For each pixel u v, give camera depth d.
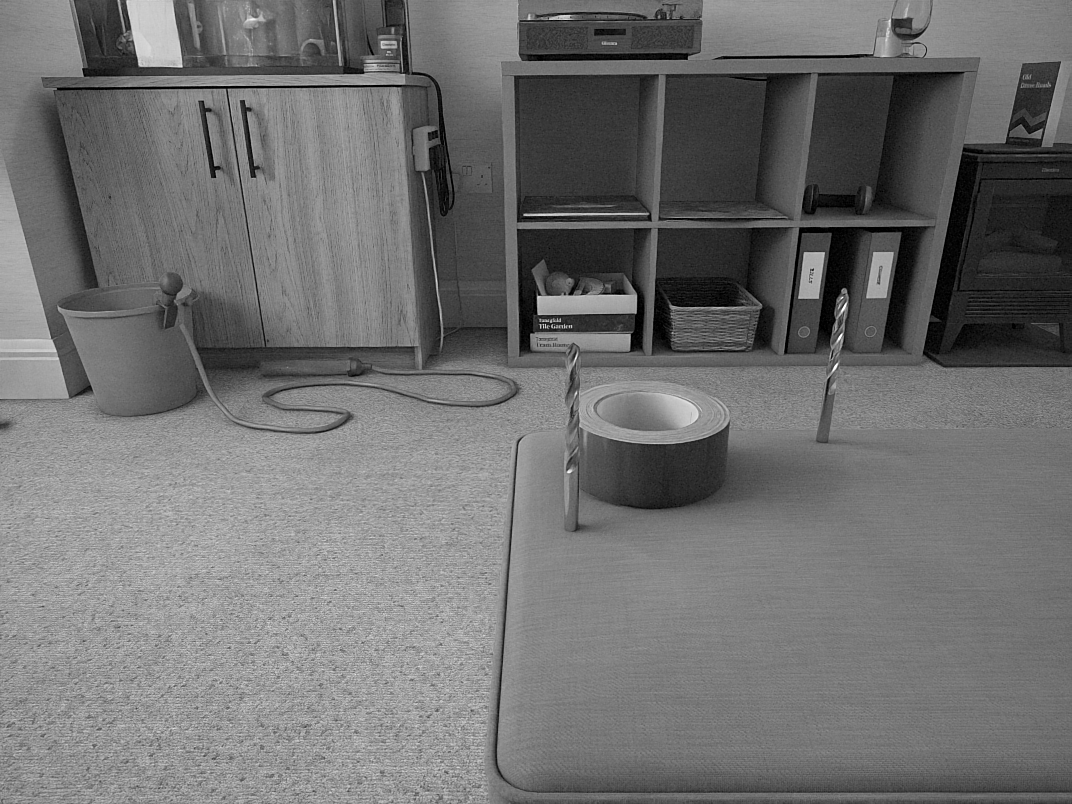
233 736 0.854
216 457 1.519
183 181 1.793
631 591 0.446
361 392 1.848
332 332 1.933
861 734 0.351
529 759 0.343
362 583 1.121
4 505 1.345
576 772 0.337
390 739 0.848
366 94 1.718
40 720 0.878
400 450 1.542
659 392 0.605
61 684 0.932
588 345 2.019
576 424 0.487
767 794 0.332
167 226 1.834
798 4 2.035
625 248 2.286
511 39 2.071
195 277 1.881
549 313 1.977
